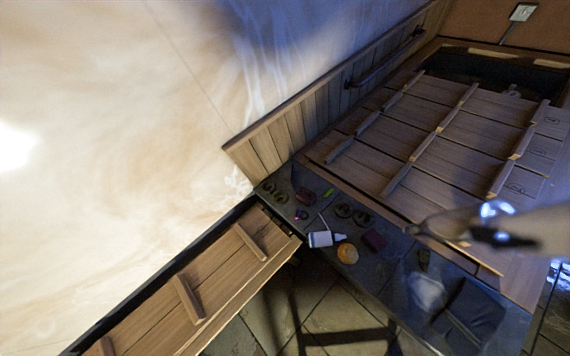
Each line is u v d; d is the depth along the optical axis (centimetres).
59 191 38.6
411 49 124.5
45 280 46.6
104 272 57.3
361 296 100.5
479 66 132.7
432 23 124.2
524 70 119.6
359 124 99.8
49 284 47.8
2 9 24.1
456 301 53.8
